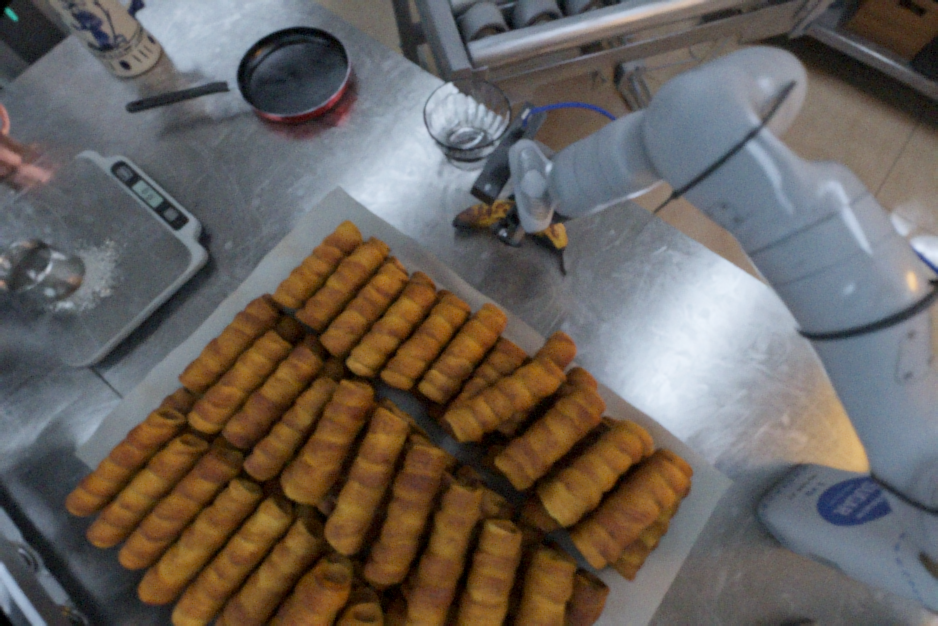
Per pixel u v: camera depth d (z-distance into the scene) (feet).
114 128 2.128
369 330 1.644
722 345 1.731
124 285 1.764
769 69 0.762
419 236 1.909
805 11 3.107
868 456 0.884
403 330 1.522
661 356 1.723
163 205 1.882
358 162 2.036
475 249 1.884
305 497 1.220
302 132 2.097
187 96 2.051
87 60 2.269
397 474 1.357
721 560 1.498
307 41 2.244
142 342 1.785
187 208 1.979
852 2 5.102
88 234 1.840
